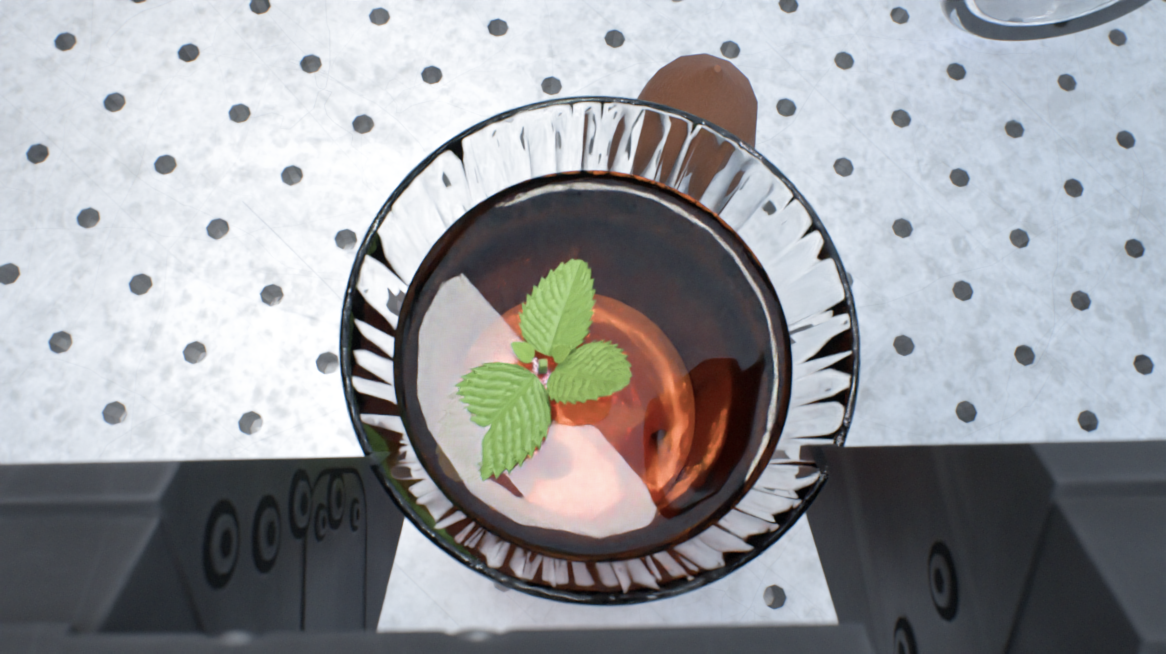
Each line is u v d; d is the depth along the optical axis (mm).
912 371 268
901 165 284
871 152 284
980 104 291
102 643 62
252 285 261
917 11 298
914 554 109
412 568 245
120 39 277
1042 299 276
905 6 298
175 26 279
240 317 259
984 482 89
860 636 60
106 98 273
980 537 90
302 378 256
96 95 272
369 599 143
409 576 245
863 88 290
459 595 244
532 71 283
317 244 265
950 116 289
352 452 251
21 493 77
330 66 279
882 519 121
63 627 63
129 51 276
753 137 257
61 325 255
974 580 92
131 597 72
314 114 275
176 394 252
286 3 284
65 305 256
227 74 276
